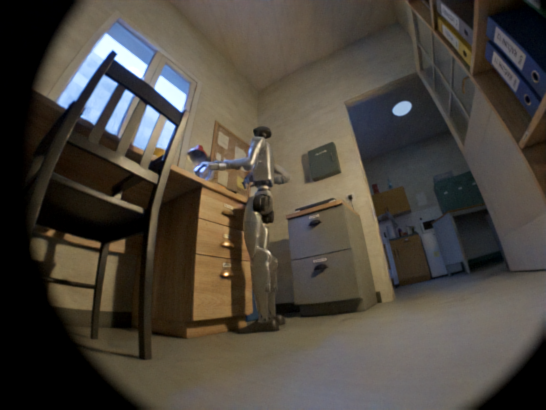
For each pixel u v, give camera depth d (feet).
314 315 4.658
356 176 7.037
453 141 16.118
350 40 9.586
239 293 3.681
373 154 18.542
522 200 3.109
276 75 10.857
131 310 3.481
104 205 1.916
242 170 8.247
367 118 14.497
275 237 7.554
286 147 8.955
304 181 7.899
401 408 0.669
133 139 4.731
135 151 2.715
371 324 2.686
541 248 2.711
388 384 0.918
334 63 9.640
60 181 1.474
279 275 6.924
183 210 3.746
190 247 3.298
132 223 2.345
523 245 3.344
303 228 5.411
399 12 8.056
